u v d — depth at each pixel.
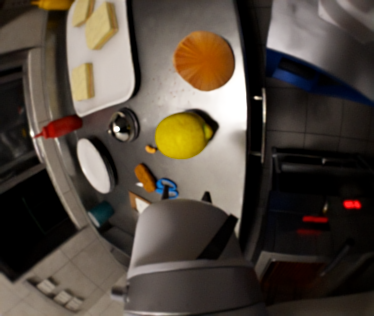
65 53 0.404
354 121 0.634
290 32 0.203
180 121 0.219
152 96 0.294
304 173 0.630
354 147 0.683
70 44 0.351
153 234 0.080
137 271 0.057
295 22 0.187
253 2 0.676
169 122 0.226
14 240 0.787
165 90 0.276
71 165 0.518
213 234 0.082
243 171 0.262
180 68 0.186
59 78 0.420
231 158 0.265
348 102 0.623
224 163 0.275
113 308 0.533
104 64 0.319
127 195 0.481
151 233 0.081
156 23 0.227
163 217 0.089
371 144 0.578
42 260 0.349
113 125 0.311
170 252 0.068
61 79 0.429
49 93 0.397
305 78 0.630
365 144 0.615
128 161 0.407
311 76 0.562
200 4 0.181
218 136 0.262
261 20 0.721
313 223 0.364
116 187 0.499
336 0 0.075
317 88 0.549
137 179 0.417
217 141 0.266
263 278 0.466
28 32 0.239
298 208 0.408
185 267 0.053
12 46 0.203
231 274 0.051
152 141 0.337
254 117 1.028
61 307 0.326
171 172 0.344
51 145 0.451
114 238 0.586
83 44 0.333
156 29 0.233
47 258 0.380
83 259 0.548
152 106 0.303
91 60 0.338
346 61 0.159
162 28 0.227
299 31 0.192
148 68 0.274
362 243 0.179
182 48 0.172
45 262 0.364
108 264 0.685
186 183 0.335
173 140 0.220
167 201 0.102
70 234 0.517
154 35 0.240
